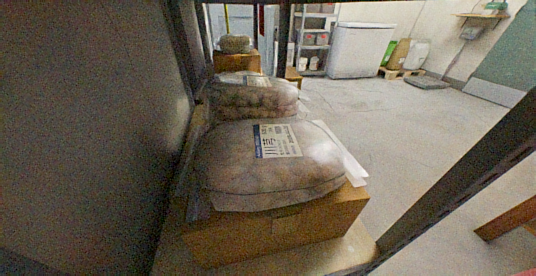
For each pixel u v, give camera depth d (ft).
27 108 0.603
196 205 0.848
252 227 0.897
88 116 0.851
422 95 8.569
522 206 2.637
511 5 7.281
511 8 7.290
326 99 7.872
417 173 4.391
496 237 2.998
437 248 3.000
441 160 4.805
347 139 5.470
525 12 6.885
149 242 1.244
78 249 0.724
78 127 0.790
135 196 1.146
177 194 0.744
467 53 8.784
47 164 0.645
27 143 0.591
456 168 0.756
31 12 0.652
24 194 0.567
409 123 6.365
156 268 1.122
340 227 1.180
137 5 1.484
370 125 6.179
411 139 5.564
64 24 0.781
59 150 0.694
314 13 8.237
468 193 0.674
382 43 9.221
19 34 0.605
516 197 3.890
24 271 0.499
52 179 0.656
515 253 2.971
